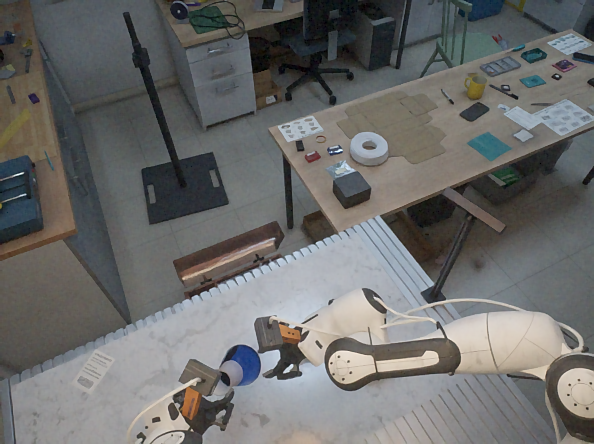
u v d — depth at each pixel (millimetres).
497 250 2544
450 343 772
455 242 1189
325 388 1263
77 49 3087
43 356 2056
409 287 1462
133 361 1322
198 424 874
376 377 810
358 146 1940
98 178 2962
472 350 770
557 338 729
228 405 971
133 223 2716
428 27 3776
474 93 2196
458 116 2143
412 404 1231
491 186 2705
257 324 919
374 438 1191
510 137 2042
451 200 1098
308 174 1918
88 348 1351
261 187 2884
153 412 840
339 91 3513
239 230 2668
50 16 2866
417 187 1859
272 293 1457
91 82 3298
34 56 2311
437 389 1255
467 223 1109
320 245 1574
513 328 752
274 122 3290
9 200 1573
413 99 2227
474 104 2182
